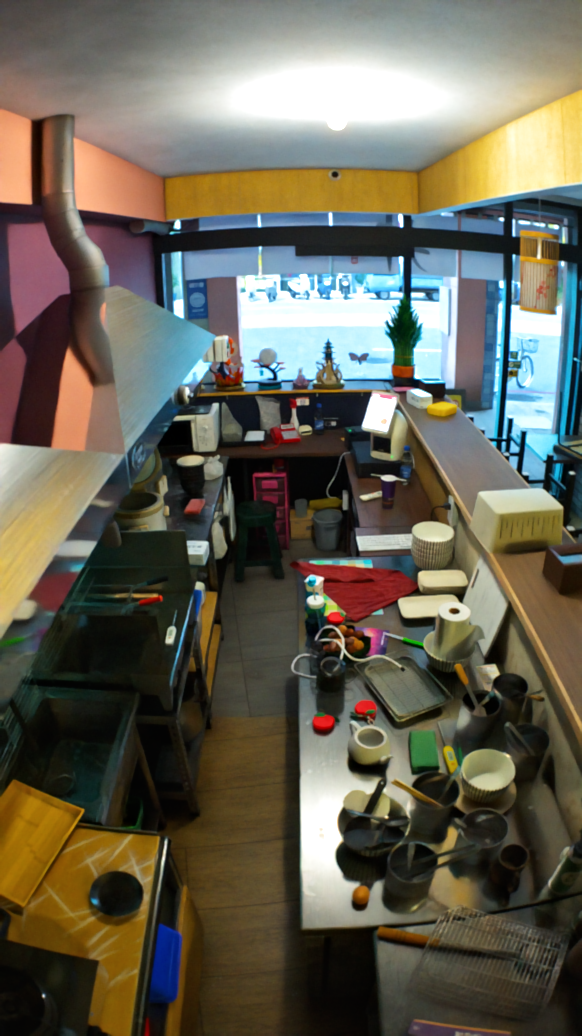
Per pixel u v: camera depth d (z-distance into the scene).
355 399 4.413
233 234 4.039
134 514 2.710
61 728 1.973
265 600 3.865
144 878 1.252
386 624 2.267
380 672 2.008
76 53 1.006
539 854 1.269
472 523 2.257
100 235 2.867
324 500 4.678
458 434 3.346
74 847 1.318
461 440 3.248
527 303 2.688
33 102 1.324
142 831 1.383
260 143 2.577
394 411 3.390
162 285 4.232
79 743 1.997
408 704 1.857
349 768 1.621
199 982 1.464
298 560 2.730
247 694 3.052
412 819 1.389
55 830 1.348
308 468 4.656
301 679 1.993
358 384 4.491
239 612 3.745
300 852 1.353
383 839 1.278
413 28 0.991
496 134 2.011
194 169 3.306
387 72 1.373
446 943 1.053
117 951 1.040
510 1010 0.869
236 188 3.626
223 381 4.368
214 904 1.900
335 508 4.707
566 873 1.105
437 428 3.448
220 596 3.665
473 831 1.306
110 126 1.859
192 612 2.515
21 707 1.844
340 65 1.324
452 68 1.271
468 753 1.641
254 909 1.884
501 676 1.795
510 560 2.046
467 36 0.998
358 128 2.230
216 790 2.454
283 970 1.629
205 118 1.945
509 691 1.757
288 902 1.916
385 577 2.573
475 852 1.136
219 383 4.385
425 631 2.215
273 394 4.392
